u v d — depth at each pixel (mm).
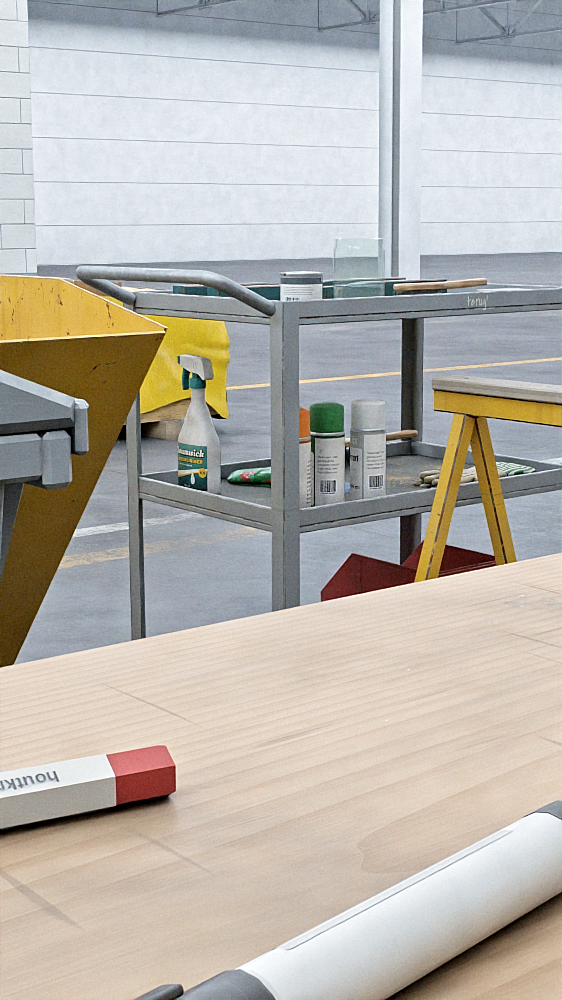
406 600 530
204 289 2955
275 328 2568
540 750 380
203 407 2929
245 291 2519
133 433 2964
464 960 273
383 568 3111
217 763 373
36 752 381
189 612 4037
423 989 263
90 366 1917
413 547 3502
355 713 410
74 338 1861
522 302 2906
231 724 401
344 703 418
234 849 322
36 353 1846
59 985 265
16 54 12148
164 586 4324
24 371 1860
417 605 523
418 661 457
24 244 12435
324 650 469
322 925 254
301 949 245
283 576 2635
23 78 12216
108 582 4375
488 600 530
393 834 329
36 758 377
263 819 338
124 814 341
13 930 285
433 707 414
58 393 1283
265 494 2950
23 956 275
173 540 4942
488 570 575
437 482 2978
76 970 270
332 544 4869
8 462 1258
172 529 5118
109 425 2035
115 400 1999
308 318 2587
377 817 338
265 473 3041
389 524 5182
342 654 465
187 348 7233
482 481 2754
